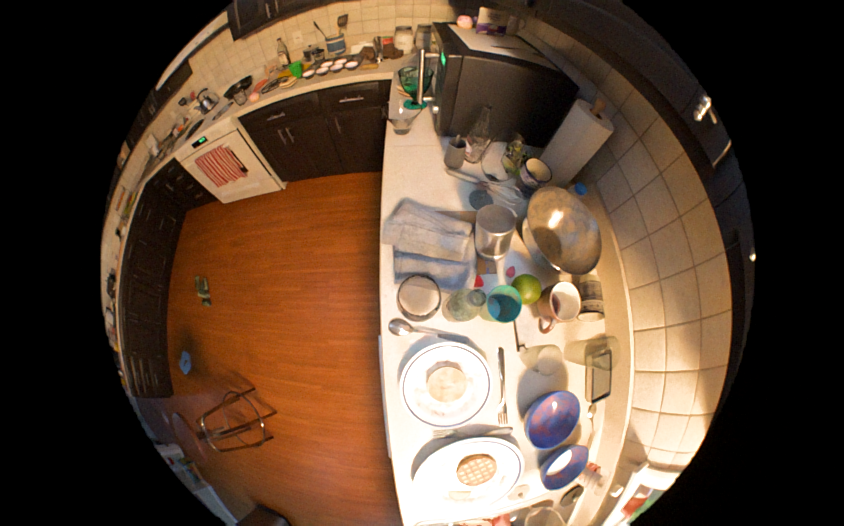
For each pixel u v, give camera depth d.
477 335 0.465
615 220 0.450
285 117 0.904
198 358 1.084
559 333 0.474
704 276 0.169
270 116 0.856
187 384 0.964
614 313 0.447
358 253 1.458
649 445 0.188
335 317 1.326
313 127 1.044
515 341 0.465
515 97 0.450
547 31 0.419
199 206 1.500
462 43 0.379
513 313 0.412
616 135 0.370
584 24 0.098
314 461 0.991
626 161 0.364
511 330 0.472
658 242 0.306
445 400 0.405
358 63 0.763
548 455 0.372
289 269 1.394
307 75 0.735
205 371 1.063
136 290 0.624
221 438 0.616
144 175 0.588
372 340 1.301
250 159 1.076
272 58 0.791
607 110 0.365
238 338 1.206
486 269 0.506
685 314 0.217
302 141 1.131
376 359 1.268
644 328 0.343
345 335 1.297
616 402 0.368
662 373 0.250
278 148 1.120
